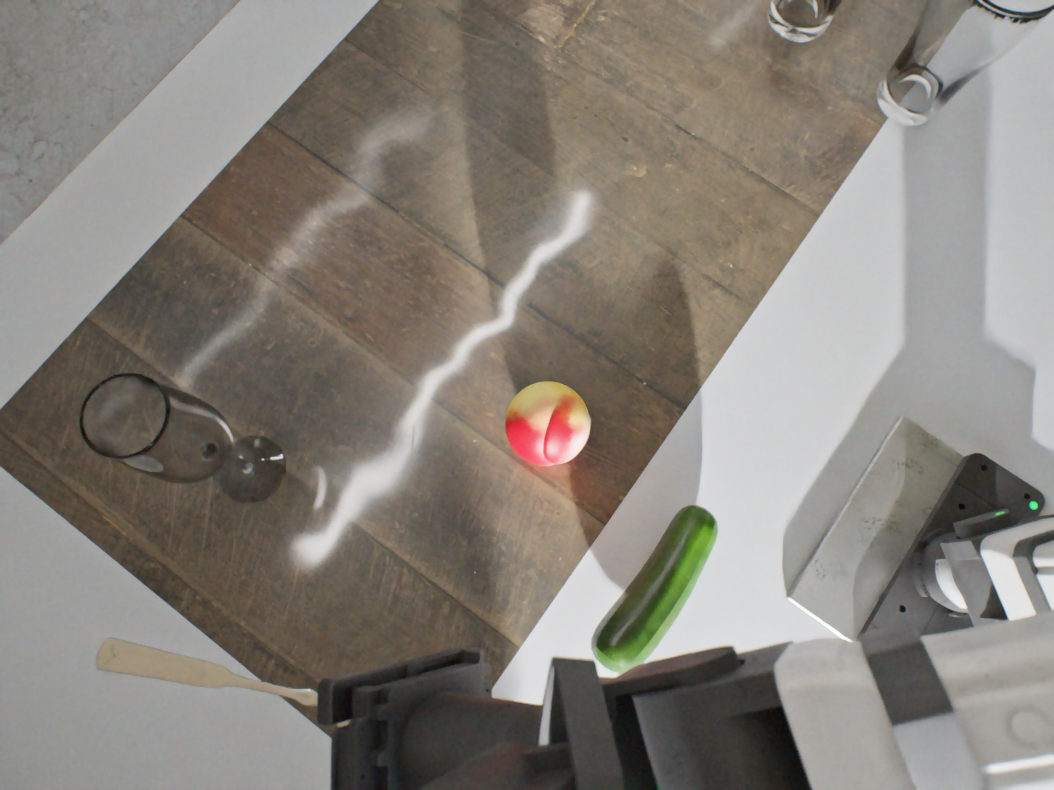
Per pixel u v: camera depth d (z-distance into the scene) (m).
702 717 0.284
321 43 0.774
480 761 0.297
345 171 0.738
